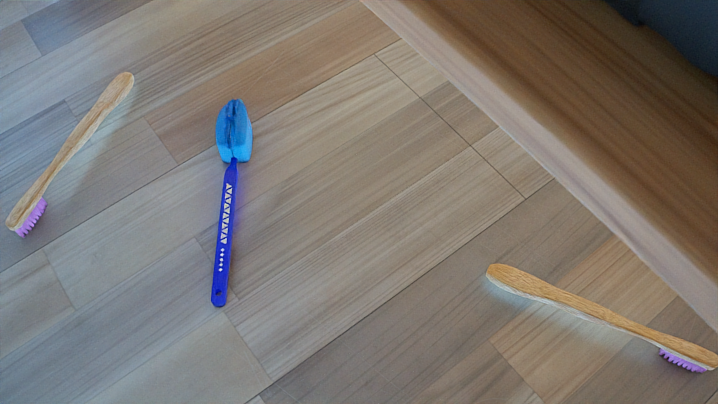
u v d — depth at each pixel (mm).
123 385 390
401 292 425
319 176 472
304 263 435
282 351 403
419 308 419
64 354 399
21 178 470
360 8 565
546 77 188
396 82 520
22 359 397
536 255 439
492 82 190
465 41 196
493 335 410
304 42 543
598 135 177
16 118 500
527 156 483
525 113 185
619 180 170
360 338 408
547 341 407
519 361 401
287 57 533
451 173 474
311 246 442
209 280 428
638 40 197
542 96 185
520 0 206
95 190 464
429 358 402
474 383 393
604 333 410
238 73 524
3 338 404
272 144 487
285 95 512
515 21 201
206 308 418
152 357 400
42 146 485
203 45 541
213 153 482
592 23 201
